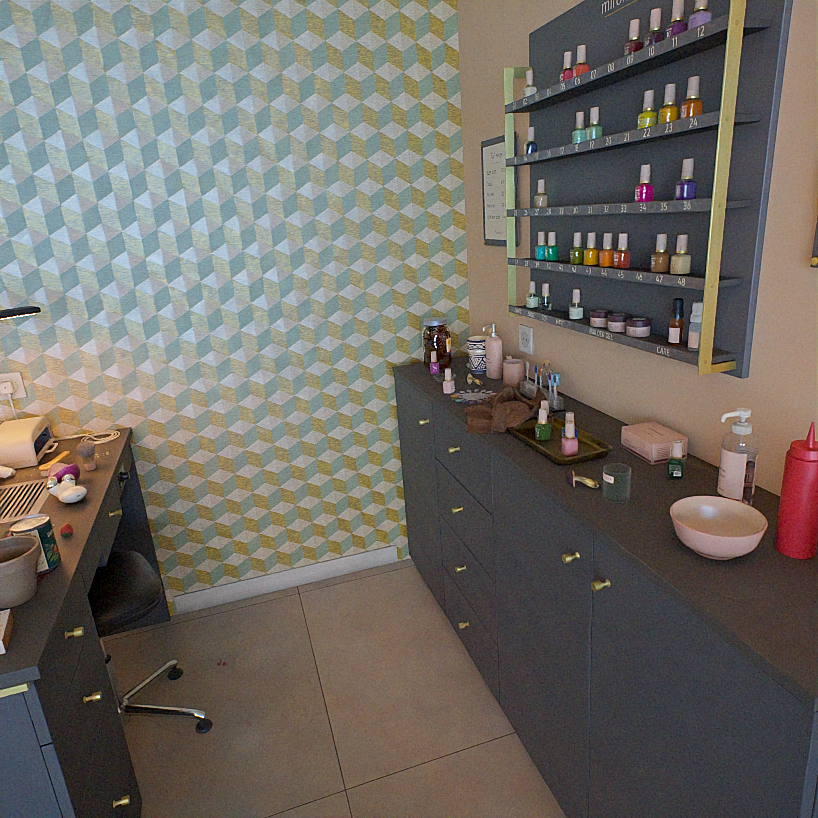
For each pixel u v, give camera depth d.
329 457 2.326
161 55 1.809
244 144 1.939
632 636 0.992
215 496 2.231
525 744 1.536
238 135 1.927
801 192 0.966
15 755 0.996
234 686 1.934
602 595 1.061
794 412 1.040
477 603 1.716
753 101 1.004
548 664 1.324
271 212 2.019
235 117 1.911
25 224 1.823
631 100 1.275
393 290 2.219
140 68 1.803
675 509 0.971
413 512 2.255
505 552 1.454
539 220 1.700
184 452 2.152
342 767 1.626
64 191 1.829
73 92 1.770
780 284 1.026
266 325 2.116
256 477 2.259
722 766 0.837
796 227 0.983
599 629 1.090
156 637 2.193
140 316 1.986
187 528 2.233
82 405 2.008
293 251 2.075
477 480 1.557
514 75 1.606
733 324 1.112
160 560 2.235
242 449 2.213
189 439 2.144
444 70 2.062
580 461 1.282
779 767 0.739
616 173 1.355
